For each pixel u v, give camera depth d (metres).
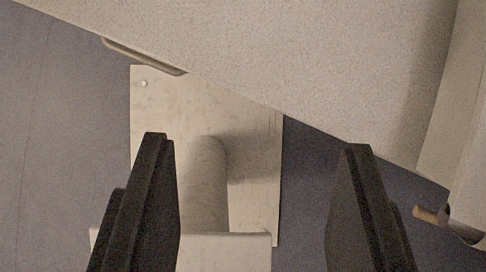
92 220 1.230
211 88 1.198
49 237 1.223
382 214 0.073
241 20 0.411
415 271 0.072
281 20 0.414
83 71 1.164
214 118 1.211
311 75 0.425
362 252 0.072
